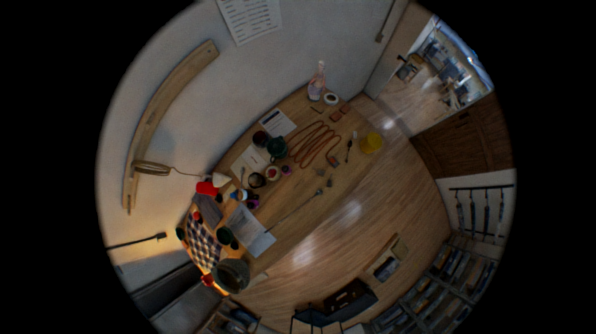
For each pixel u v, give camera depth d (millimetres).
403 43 382
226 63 224
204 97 273
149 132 132
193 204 610
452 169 949
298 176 619
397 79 1688
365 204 1491
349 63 698
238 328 734
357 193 1503
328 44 399
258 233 597
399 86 1666
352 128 637
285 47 311
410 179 1510
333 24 244
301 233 597
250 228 600
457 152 729
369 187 1507
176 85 130
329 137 633
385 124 1578
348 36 366
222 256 583
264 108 614
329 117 636
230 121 491
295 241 594
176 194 434
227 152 632
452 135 694
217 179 552
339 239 1460
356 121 641
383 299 1328
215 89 285
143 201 197
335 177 617
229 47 170
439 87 1780
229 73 272
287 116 645
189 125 301
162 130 191
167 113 173
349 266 1424
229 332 573
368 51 614
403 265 1393
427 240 1415
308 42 336
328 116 643
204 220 602
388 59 752
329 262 1435
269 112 648
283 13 123
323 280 1410
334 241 1459
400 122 1584
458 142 641
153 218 287
